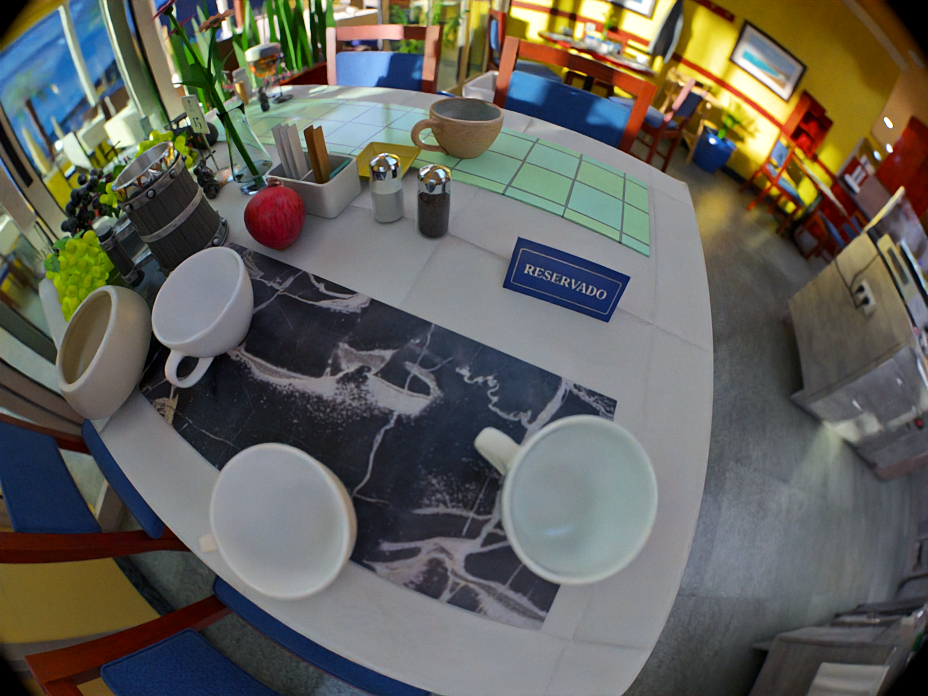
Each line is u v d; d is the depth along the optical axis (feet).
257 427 0.778
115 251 0.728
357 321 0.954
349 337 0.928
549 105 2.232
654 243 1.272
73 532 0.608
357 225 1.130
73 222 0.777
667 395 0.928
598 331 1.017
